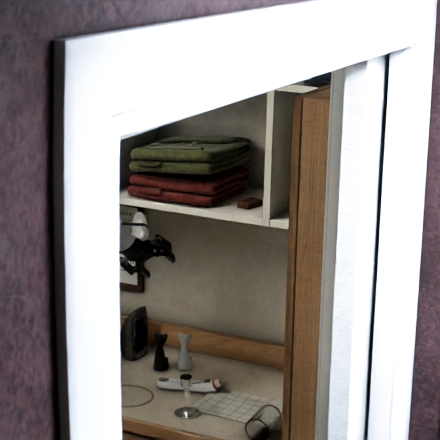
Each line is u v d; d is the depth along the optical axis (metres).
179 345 3.425
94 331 0.871
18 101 0.766
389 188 1.759
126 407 2.982
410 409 1.897
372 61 1.675
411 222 1.784
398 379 1.820
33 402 0.817
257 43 1.122
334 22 1.331
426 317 1.861
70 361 0.844
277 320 3.343
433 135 1.809
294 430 2.039
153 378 3.191
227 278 3.371
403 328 1.814
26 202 0.788
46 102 0.800
